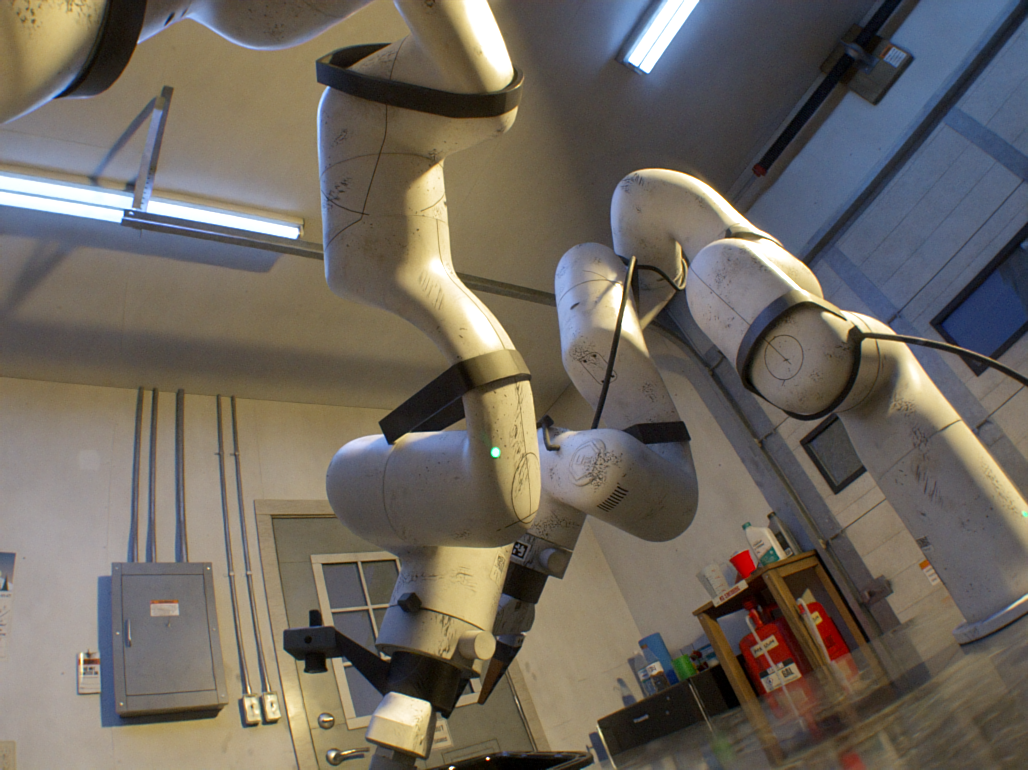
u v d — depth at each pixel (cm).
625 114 221.2
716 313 50.3
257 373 261.9
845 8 206.3
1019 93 156.2
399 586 37.8
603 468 43.5
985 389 167.3
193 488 224.4
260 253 213.8
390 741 27.3
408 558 39.0
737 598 221.2
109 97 147.0
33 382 211.3
